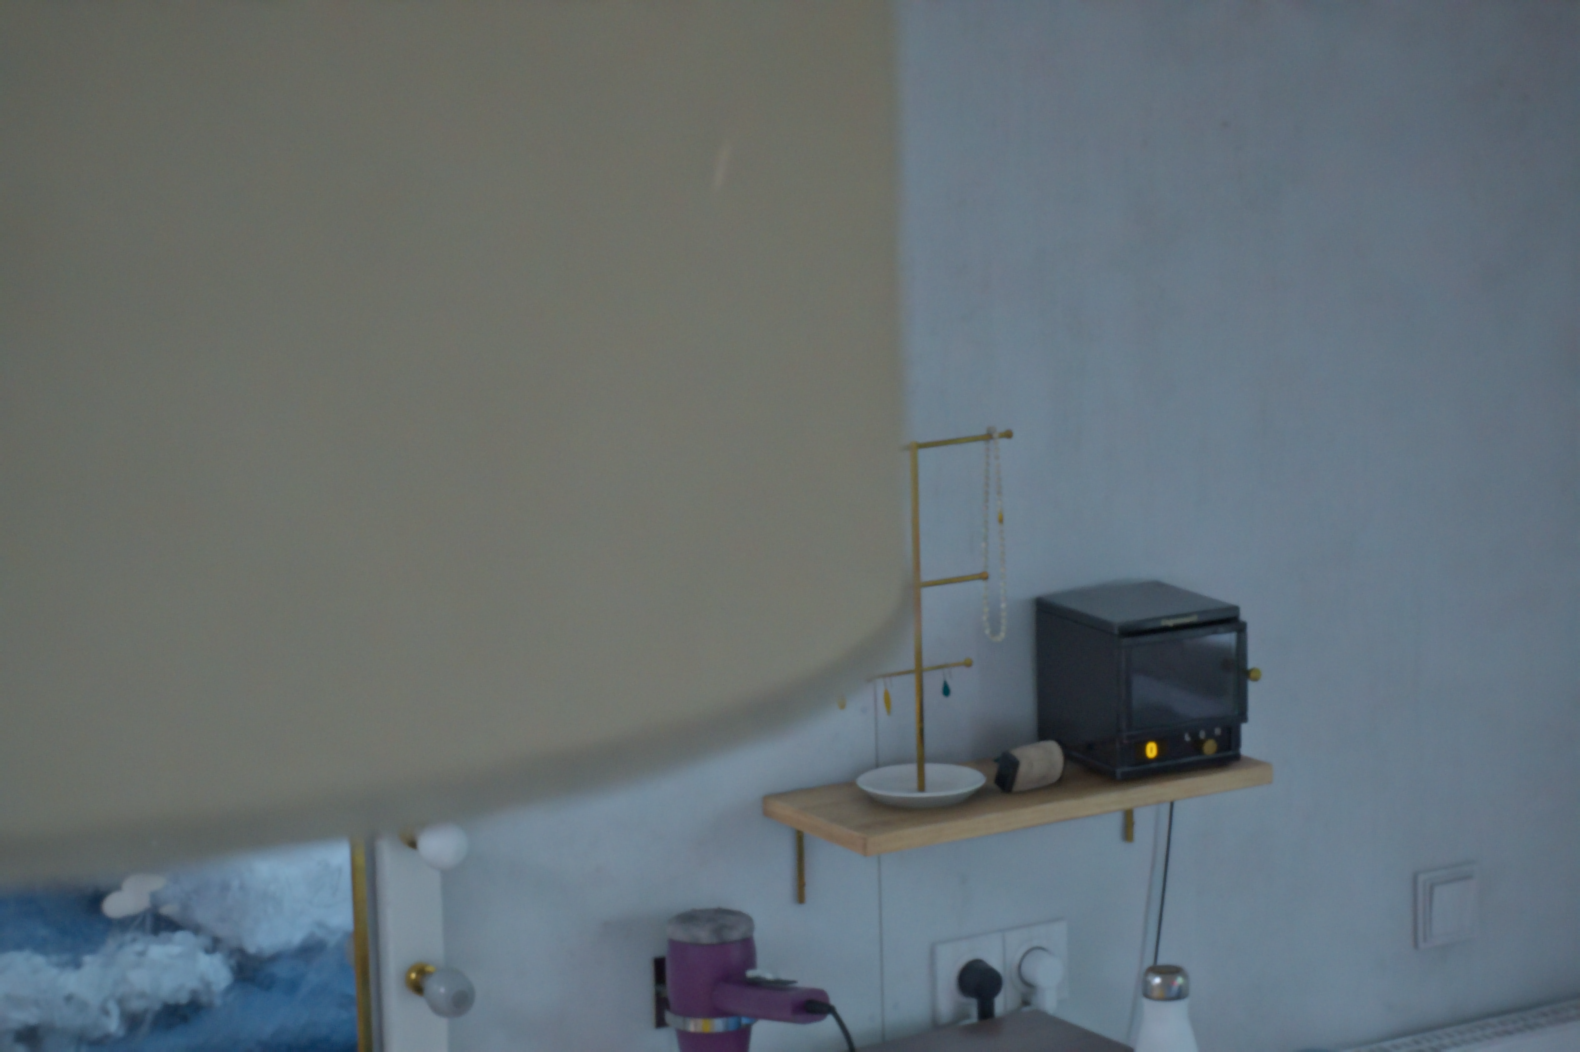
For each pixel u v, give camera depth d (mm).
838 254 983
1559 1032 4786
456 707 898
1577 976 4918
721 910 4286
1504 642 4797
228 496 866
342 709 883
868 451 1008
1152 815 4596
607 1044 4311
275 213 861
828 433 983
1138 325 4498
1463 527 4745
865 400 1005
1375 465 4674
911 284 4357
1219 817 4640
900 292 1044
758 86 944
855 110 991
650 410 923
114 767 866
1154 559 4550
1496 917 4847
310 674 879
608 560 919
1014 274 4415
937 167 4353
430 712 895
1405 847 4770
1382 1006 4786
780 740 4359
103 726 864
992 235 4396
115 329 852
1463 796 4799
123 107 846
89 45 842
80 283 849
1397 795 4754
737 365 945
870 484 1011
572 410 907
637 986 4318
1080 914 4569
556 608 911
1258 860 4673
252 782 877
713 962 4224
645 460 924
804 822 4289
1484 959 4847
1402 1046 4738
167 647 866
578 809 4257
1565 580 4826
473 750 901
